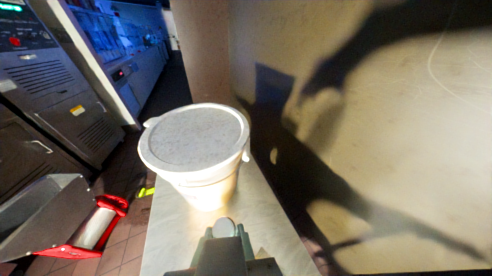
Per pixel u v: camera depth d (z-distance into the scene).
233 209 0.395
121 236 0.970
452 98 0.315
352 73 0.498
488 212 0.302
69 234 0.729
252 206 0.405
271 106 1.089
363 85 0.474
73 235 0.789
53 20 1.113
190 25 1.516
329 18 0.534
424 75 0.346
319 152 0.721
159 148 0.244
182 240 0.330
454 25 0.294
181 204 0.399
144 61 3.078
